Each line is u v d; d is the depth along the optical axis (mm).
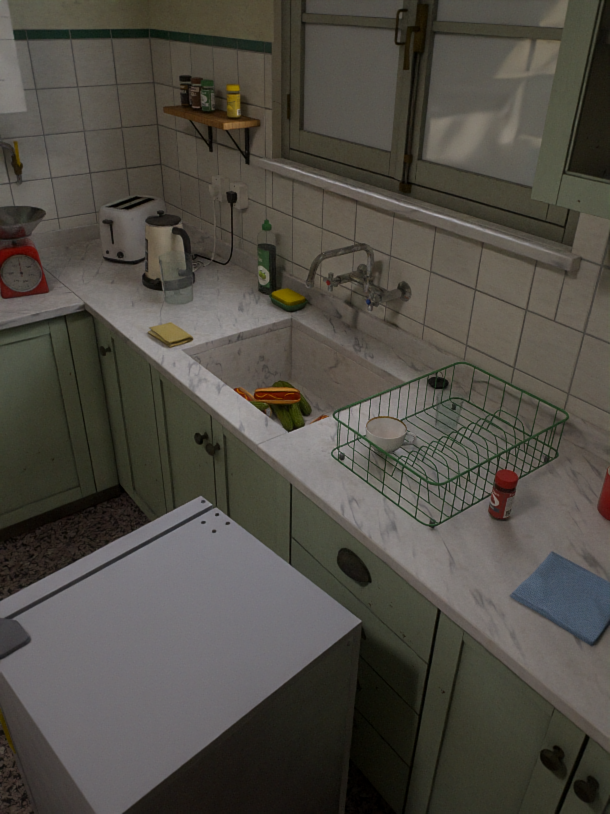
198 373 1800
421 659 1309
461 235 1651
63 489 2502
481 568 1208
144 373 2043
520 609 1129
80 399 2377
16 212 2215
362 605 1426
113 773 905
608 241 1359
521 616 1116
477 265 1640
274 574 1219
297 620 1131
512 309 1597
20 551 2458
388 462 1448
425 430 1586
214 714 982
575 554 1243
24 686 1015
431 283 1779
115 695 1005
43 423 2336
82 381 2350
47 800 1182
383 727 1517
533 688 1031
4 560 2419
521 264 1538
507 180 1560
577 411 1539
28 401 2266
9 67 2109
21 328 2137
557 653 1055
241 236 2462
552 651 1058
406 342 1897
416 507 1274
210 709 988
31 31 2308
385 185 1853
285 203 2186
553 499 1378
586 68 994
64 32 2370
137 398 2187
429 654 1282
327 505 1356
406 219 1781
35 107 2416
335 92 1921
